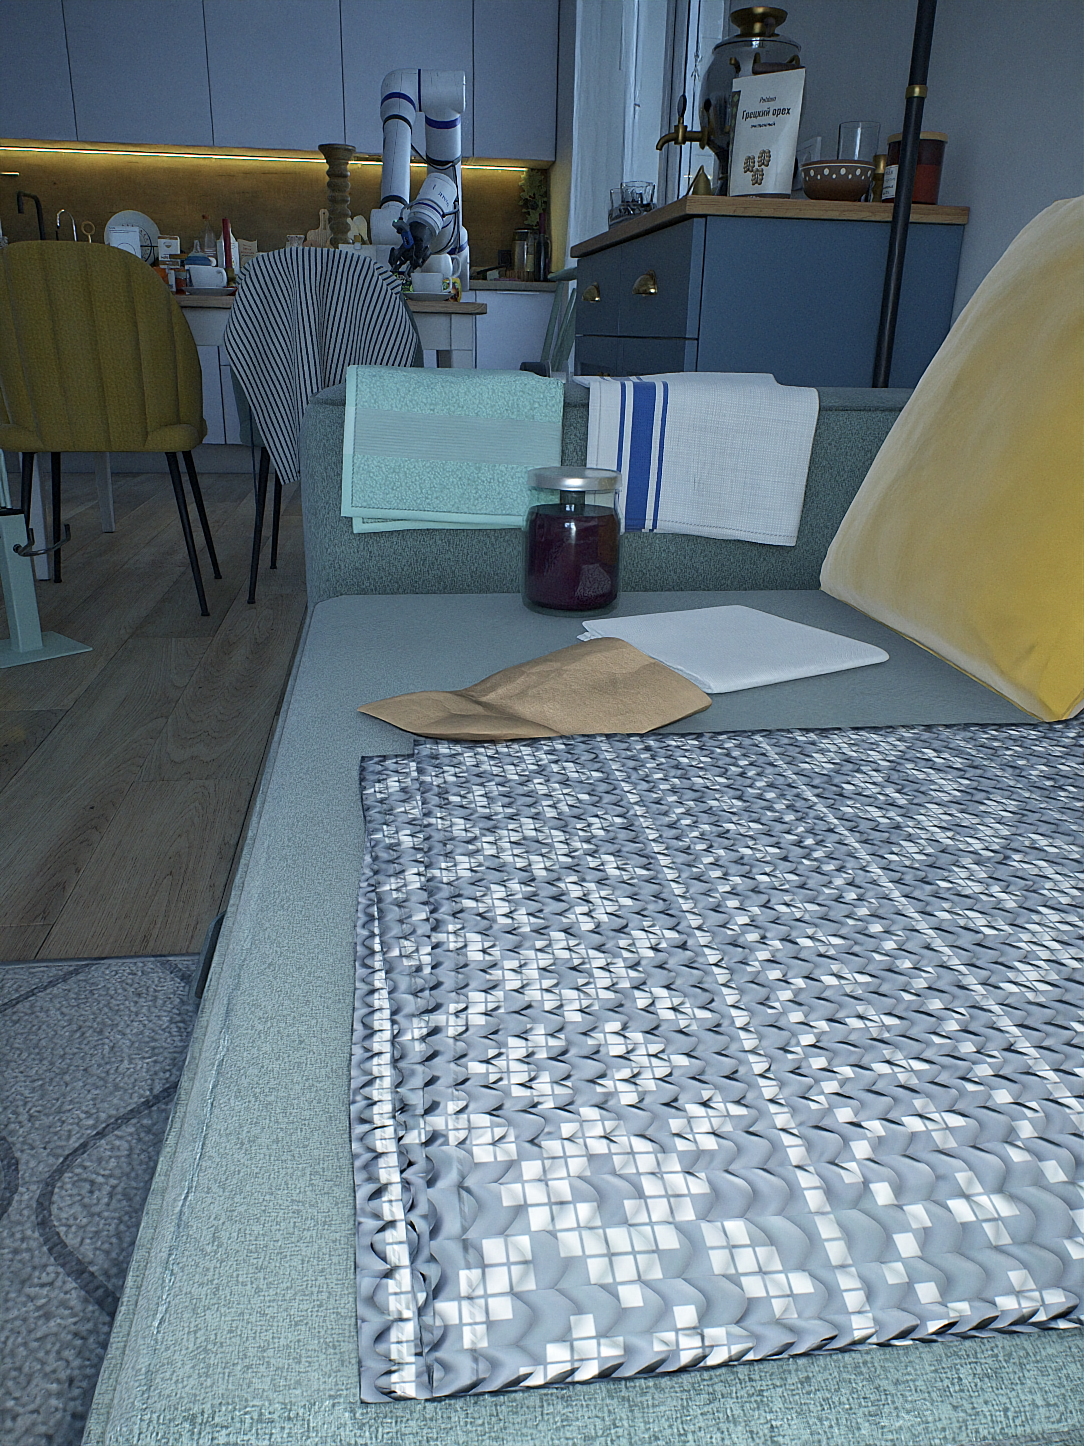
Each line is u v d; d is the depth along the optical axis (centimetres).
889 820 50.2
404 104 335.7
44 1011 110.4
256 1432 23.8
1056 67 132.6
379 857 46.1
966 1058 33.5
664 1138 29.6
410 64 492.0
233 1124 33.0
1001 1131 30.3
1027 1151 29.7
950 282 156.6
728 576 106.6
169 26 474.5
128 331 237.8
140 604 275.8
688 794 52.3
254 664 228.8
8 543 224.3
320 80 489.4
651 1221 27.0
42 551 222.0
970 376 83.2
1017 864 46.2
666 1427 24.4
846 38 191.9
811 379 158.9
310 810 54.0
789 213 149.4
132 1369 25.7
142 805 160.8
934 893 43.7
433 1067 32.2
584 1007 35.4
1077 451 69.1
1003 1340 26.4
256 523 275.3
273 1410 24.2
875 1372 25.6
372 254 312.3
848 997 36.6
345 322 252.0
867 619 93.0
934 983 37.5
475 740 58.2
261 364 253.0
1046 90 134.8
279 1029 37.1
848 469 104.4
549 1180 28.0
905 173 129.5
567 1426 24.3
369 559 101.3
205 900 134.6
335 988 39.5
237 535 368.8
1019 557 70.6
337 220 336.9
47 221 520.0
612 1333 24.5
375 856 46.2
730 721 67.7
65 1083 100.5
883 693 73.7
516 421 97.0
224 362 500.0
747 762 55.9
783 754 57.0
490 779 53.1
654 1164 28.6
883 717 69.0
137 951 123.3
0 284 230.2
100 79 478.0
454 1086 31.4
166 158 517.5
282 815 54.3
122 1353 26.3
